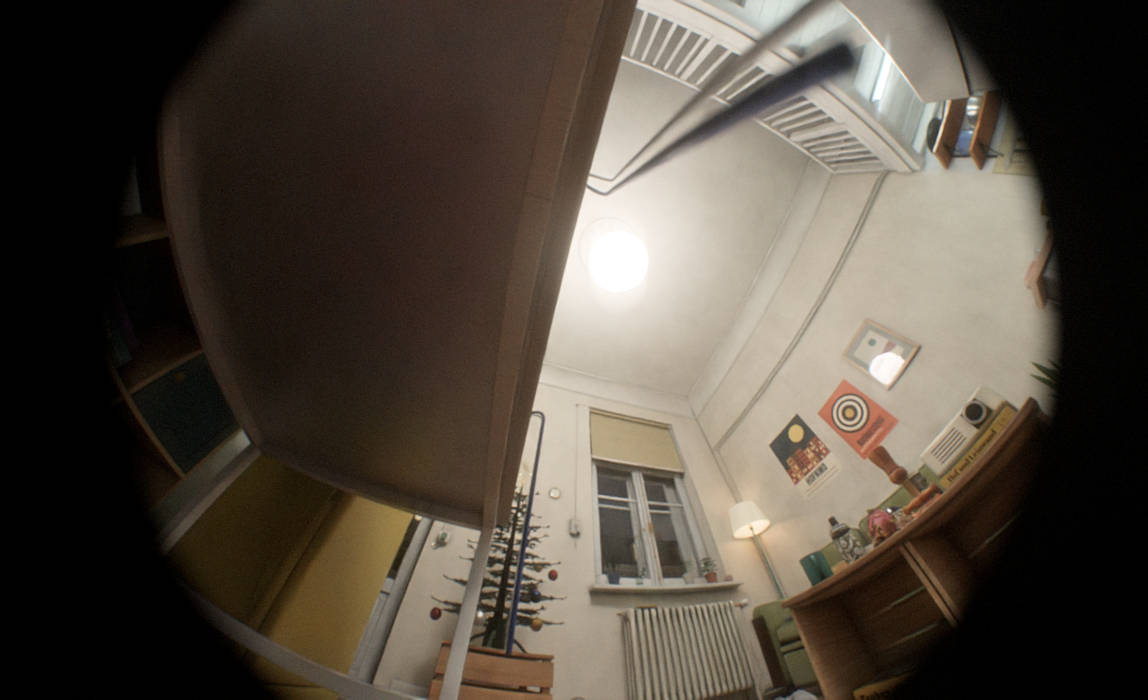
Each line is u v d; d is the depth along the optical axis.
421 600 1.166
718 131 0.061
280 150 0.307
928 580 0.249
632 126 2.416
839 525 0.539
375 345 0.476
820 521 1.635
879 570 0.442
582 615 1.365
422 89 0.293
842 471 1.631
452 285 0.424
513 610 0.240
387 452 0.627
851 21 0.748
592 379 3.767
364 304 0.437
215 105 0.245
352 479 0.695
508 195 0.364
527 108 0.313
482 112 0.313
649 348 3.561
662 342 3.521
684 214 2.803
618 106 2.330
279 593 0.425
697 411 3.885
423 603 1.156
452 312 0.445
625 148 2.514
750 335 3.224
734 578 1.773
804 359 2.340
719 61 1.551
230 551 0.438
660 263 3.053
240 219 0.350
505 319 0.407
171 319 0.555
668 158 0.102
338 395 0.540
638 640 1.208
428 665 0.880
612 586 1.501
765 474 2.364
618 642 1.246
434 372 0.503
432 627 1.060
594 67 0.289
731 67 0.060
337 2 0.215
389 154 0.330
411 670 0.827
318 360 0.496
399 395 0.532
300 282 0.414
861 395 1.678
